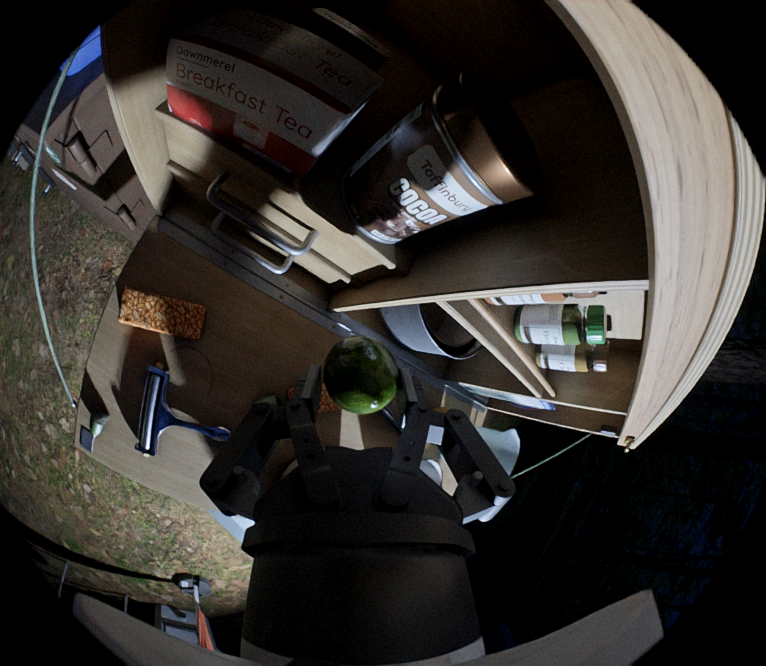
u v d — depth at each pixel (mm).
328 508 73
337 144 175
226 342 283
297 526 51
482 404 595
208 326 270
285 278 324
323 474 83
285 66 74
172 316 231
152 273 222
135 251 204
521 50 148
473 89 79
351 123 180
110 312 189
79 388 474
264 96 87
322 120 102
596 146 100
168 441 233
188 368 255
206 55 52
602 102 96
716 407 1983
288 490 82
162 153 137
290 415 118
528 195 105
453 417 126
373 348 154
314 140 118
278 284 319
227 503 75
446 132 93
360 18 167
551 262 110
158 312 221
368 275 265
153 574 500
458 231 191
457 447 130
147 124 88
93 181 152
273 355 319
